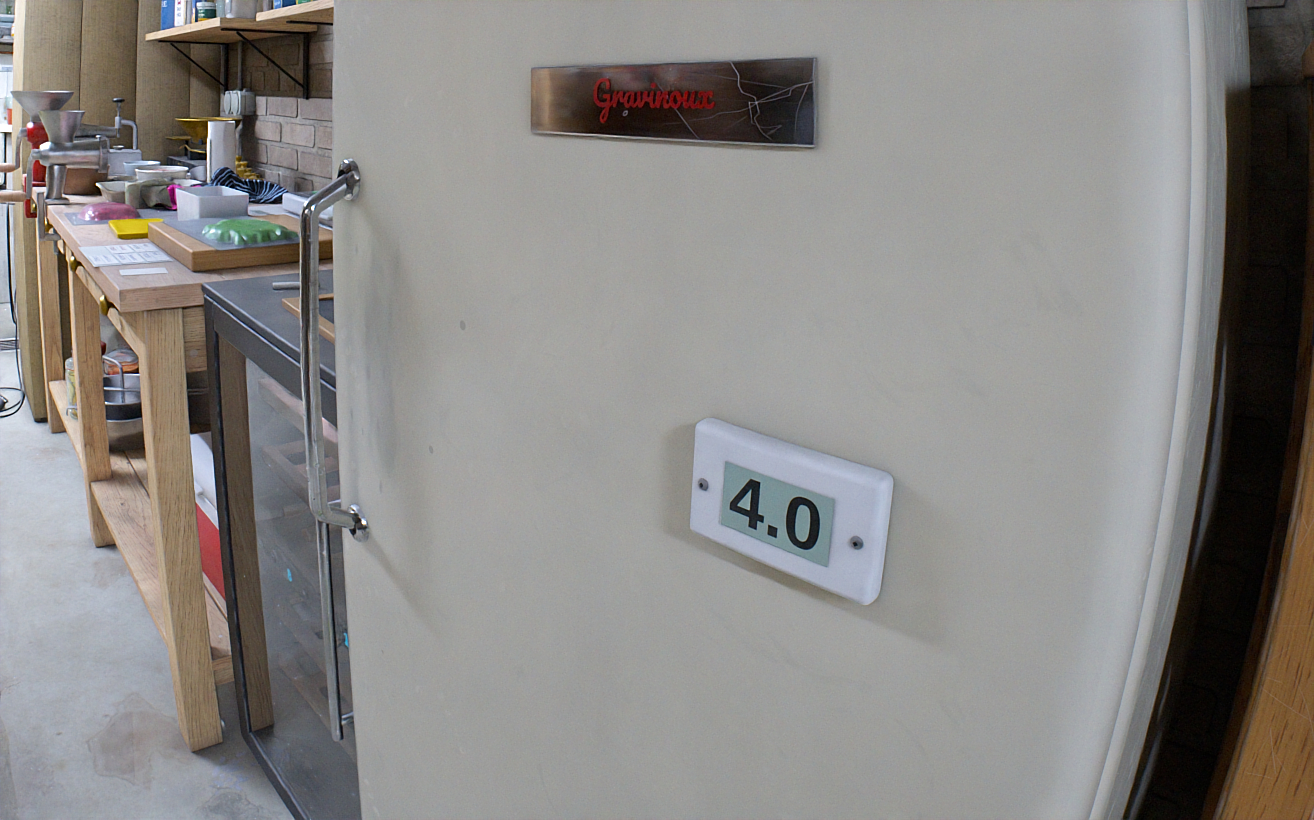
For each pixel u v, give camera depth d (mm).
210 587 1268
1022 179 231
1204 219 241
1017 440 222
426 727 489
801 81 299
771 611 287
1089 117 215
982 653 217
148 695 1138
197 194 1633
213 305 1032
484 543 444
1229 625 516
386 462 538
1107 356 204
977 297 240
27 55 2337
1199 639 532
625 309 368
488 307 451
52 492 1834
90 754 971
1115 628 191
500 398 439
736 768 287
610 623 358
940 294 250
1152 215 201
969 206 245
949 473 239
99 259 1198
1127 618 192
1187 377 235
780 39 310
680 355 340
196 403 2020
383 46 558
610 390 372
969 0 249
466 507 460
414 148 520
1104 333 205
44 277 2236
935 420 246
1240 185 412
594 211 388
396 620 524
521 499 419
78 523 1700
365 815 565
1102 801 221
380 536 544
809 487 271
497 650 429
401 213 531
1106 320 206
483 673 439
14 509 1714
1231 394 455
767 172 312
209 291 1040
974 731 212
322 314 916
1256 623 464
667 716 322
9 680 1105
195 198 1499
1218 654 515
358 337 574
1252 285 557
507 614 423
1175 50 204
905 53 268
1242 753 242
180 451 1077
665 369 346
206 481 1262
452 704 464
